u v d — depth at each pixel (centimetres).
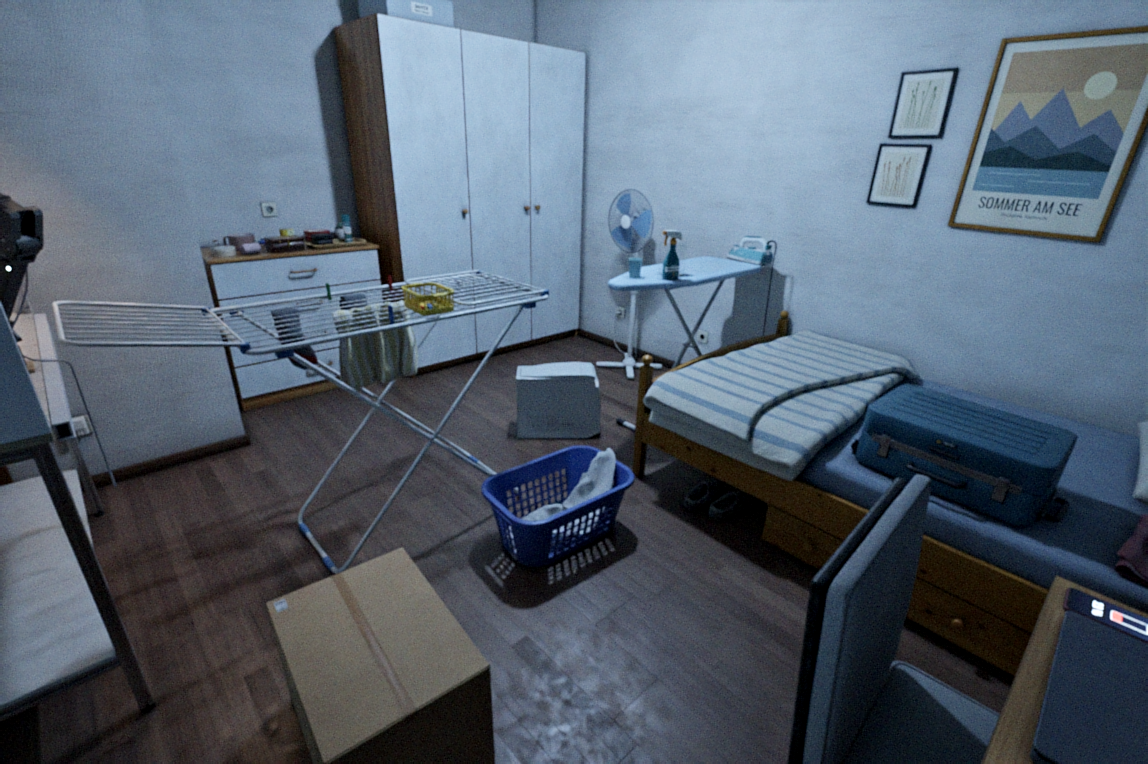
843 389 238.0
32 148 198.7
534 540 194.8
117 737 141.9
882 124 262.5
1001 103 228.6
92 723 145.1
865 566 77.7
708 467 228.6
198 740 141.8
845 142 276.2
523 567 203.8
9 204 128.1
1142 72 198.3
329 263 320.0
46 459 118.1
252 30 298.6
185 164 296.7
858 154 273.3
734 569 206.1
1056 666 78.6
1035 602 153.7
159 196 227.0
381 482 252.5
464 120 333.8
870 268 282.4
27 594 155.5
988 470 162.6
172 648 167.1
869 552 80.3
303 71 320.3
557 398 286.1
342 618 134.9
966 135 240.2
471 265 368.1
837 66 270.3
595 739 144.9
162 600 184.4
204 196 306.6
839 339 292.9
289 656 124.5
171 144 224.5
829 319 304.5
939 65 241.0
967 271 252.4
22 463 223.4
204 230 311.3
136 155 218.3
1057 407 240.8
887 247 274.2
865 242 281.1
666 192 362.4
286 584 192.6
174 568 198.3
